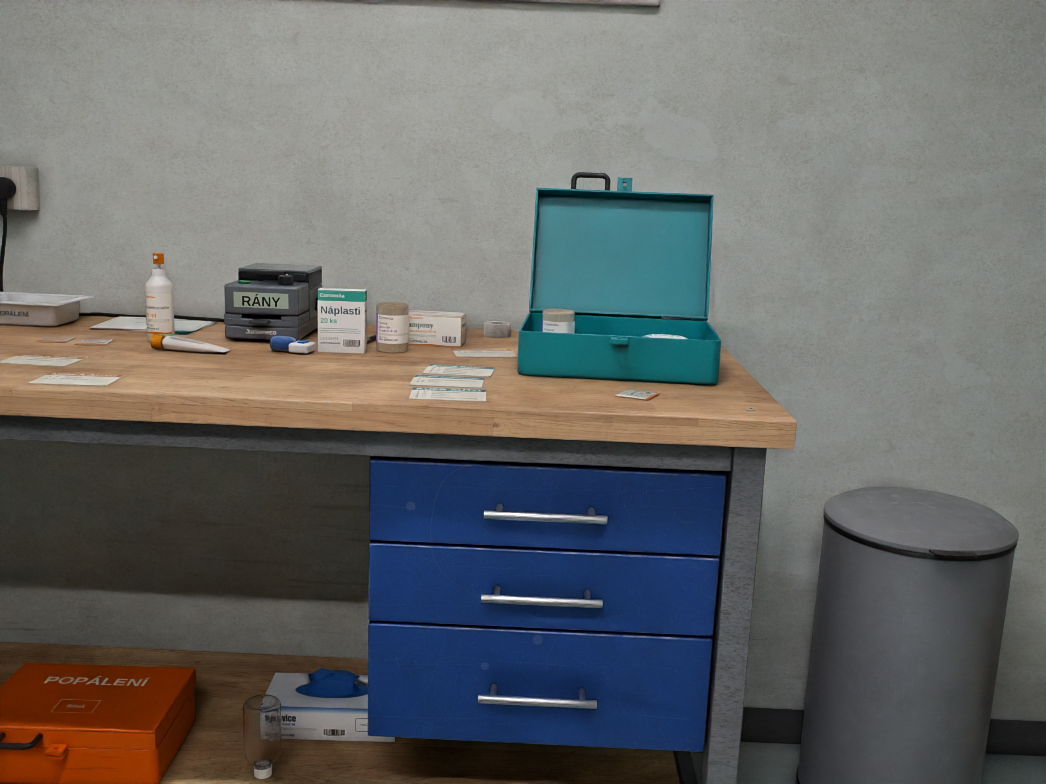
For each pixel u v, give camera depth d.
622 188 1.819
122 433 1.443
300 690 1.905
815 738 1.981
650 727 1.517
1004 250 2.022
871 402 2.092
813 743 1.989
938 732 1.842
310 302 1.879
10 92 2.009
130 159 2.030
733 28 1.949
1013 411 2.088
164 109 2.008
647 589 1.472
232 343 1.792
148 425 1.439
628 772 1.801
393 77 1.984
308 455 2.147
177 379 1.482
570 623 1.486
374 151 2.014
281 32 1.972
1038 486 2.119
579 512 1.451
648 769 1.812
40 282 2.086
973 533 1.803
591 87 1.978
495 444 1.432
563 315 1.713
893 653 1.829
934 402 2.088
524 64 1.973
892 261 2.032
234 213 2.046
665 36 1.955
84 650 2.168
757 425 1.376
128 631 2.241
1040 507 2.128
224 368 1.574
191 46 1.982
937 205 2.007
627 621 1.483
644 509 1.447
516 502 1.450
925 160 1.990
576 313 1.809
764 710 2.233
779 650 2.209
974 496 2.127
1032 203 2.001
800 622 2.195
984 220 2.011
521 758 1.831
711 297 2.056
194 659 2.147
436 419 1.386
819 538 2.155
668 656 1.493
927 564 1.780
